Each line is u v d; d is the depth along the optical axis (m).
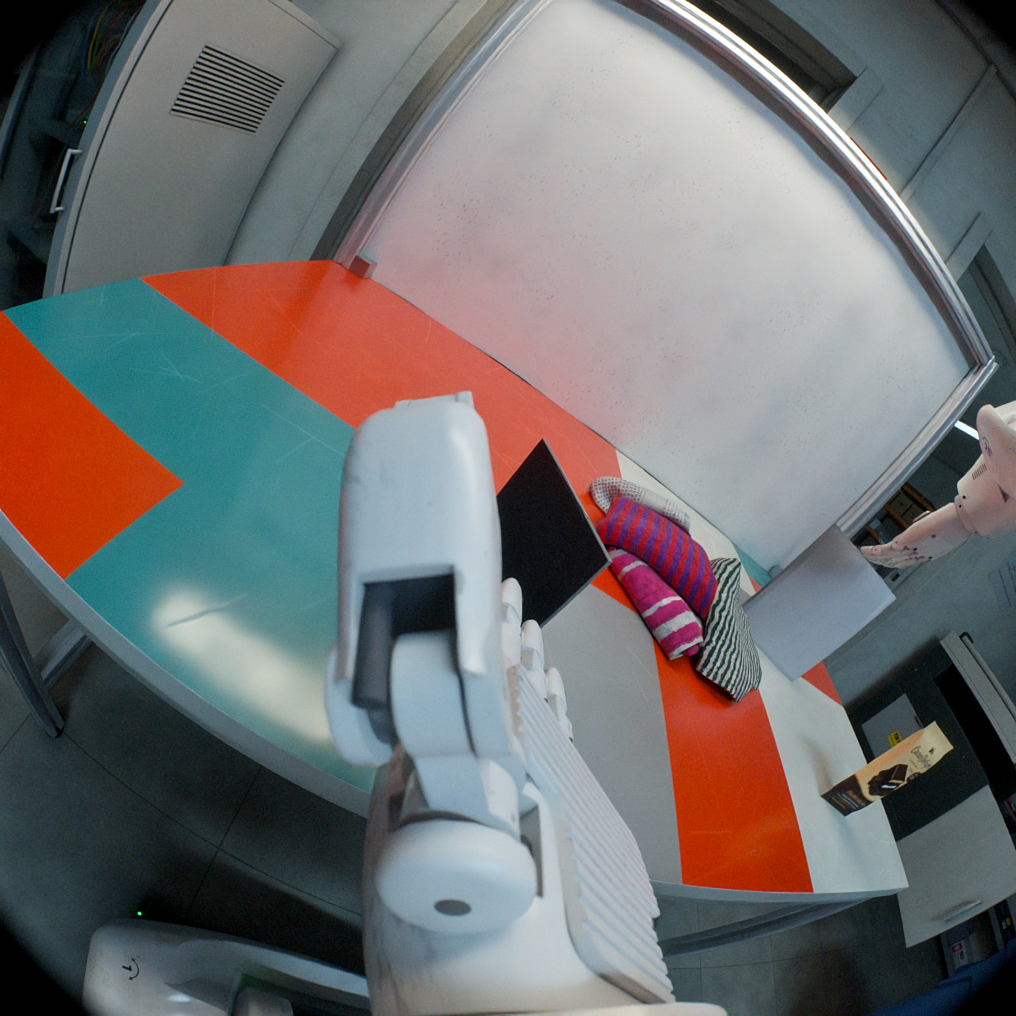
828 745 0.549
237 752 0.718
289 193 0.947
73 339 0.238
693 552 0.514
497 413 0.674
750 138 0.612
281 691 0.200
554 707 0.159
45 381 0.199
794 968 0.880
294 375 0.413
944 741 0.346
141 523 0.205
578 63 0.583
